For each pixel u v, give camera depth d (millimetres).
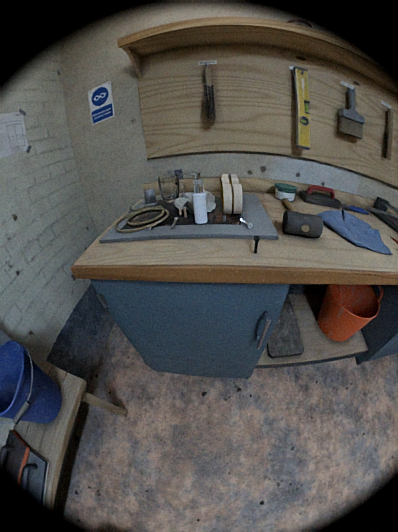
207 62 352
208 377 964
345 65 217
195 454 613
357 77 239
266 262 357
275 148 625
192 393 892
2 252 398
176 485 470
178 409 818
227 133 615
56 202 670
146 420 761
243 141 630
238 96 486
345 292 954
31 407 263
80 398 455
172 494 427
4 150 281
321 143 550
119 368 1013
